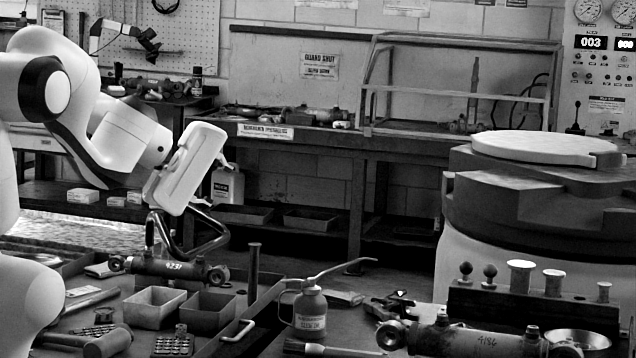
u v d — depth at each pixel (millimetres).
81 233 4001
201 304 2935
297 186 7866
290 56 7650
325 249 7564
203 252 3759
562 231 3672
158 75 7987
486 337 2497
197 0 7832
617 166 4041
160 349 2648
